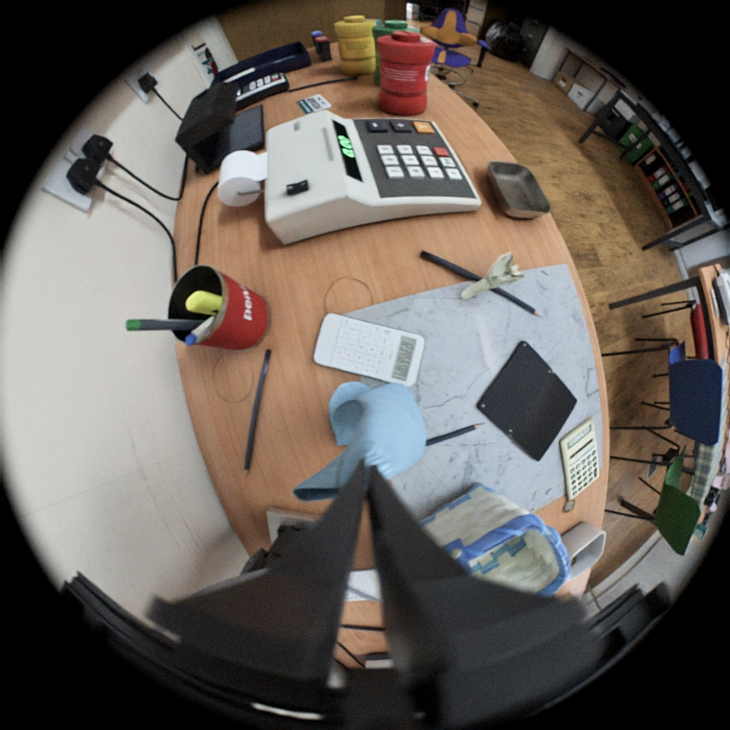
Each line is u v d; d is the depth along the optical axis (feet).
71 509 0.232
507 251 0.868
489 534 0.494
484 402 0.833
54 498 0.186
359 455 0.330
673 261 3.047
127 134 0.417
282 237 0.823
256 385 0.906
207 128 0.626
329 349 0.854
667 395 3.080
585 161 3.263
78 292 0.411
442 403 0.864
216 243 0.928
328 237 0.902
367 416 0.441
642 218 3.144
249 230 0.920
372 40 0.595
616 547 3.059
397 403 0.583
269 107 0.945
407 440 0.435
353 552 0.197
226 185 0.652
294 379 0.899
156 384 0.813
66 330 0.362
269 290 0.909
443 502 0.856
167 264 0.975
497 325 0.858
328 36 1.613
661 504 1.598
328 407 0.891
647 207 3.111
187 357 0.925
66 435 0.311
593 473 0.792
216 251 0.927
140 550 0.415
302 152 0.681
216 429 0.913
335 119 0.707
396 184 0.756
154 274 0.869
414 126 0.779
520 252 0.865
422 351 0.840
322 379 0.894
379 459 0.294
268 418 0.901
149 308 0.829
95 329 0.503
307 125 0.682
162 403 0.824
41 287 0.232
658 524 1.512
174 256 0.925
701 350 1.685
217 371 0.915
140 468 0.593
